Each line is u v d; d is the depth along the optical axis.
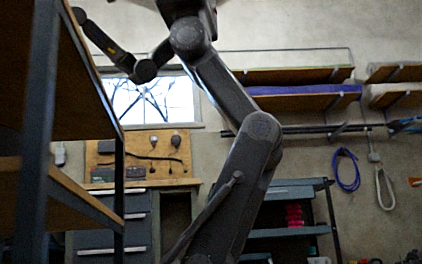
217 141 3.176
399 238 2.991
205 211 0.932
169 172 3.013
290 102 3.095
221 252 0.923
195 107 3.378
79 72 1.027
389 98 3.158
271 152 1.036
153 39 3.468
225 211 0.952
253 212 1.188
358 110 3.344
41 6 0.689
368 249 2.949
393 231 3.006
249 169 0.973
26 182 0.582
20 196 0.574
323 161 3.169
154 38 3.472
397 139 3.274
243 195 0.955
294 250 2.915
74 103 1.210
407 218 3.048
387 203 3.080
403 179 3.156
